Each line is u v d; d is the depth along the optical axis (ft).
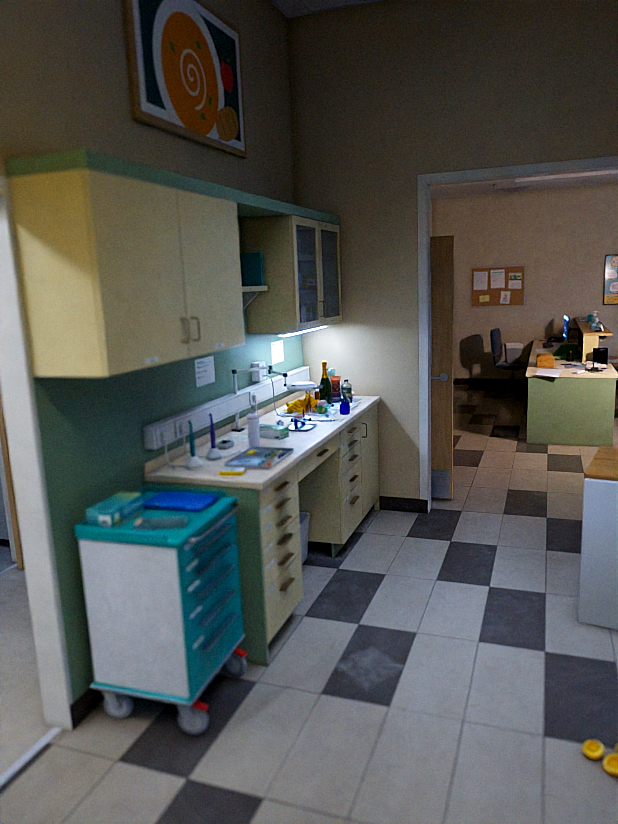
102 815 7.278
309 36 14.932
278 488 10.105
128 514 8.619
